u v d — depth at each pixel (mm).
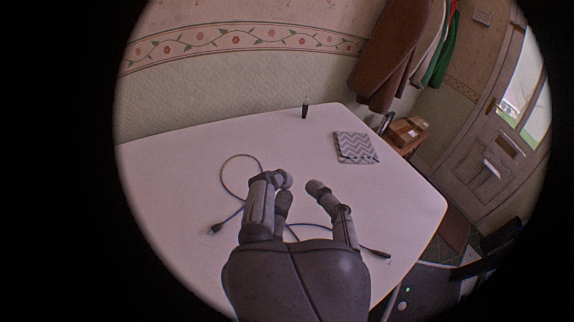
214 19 247
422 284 375
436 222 266
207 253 125
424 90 1310
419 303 278
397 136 961
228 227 180
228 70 356
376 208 288
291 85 521
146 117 221
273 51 408
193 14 200
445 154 1203
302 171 330
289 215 239
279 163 330
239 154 311
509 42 496
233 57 344
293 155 361
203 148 288
